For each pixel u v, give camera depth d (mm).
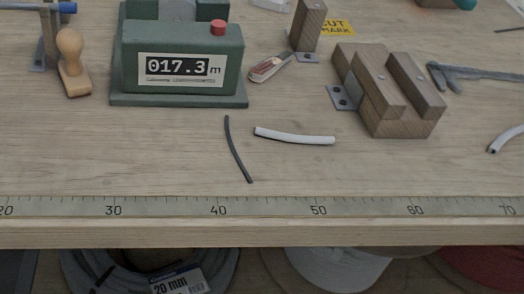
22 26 638
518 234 451
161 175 449
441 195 457
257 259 1179
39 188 425
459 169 487
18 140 470
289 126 520
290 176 461
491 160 502
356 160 486
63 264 1016
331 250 1008
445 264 1197
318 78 597
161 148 477
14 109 506
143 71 502
